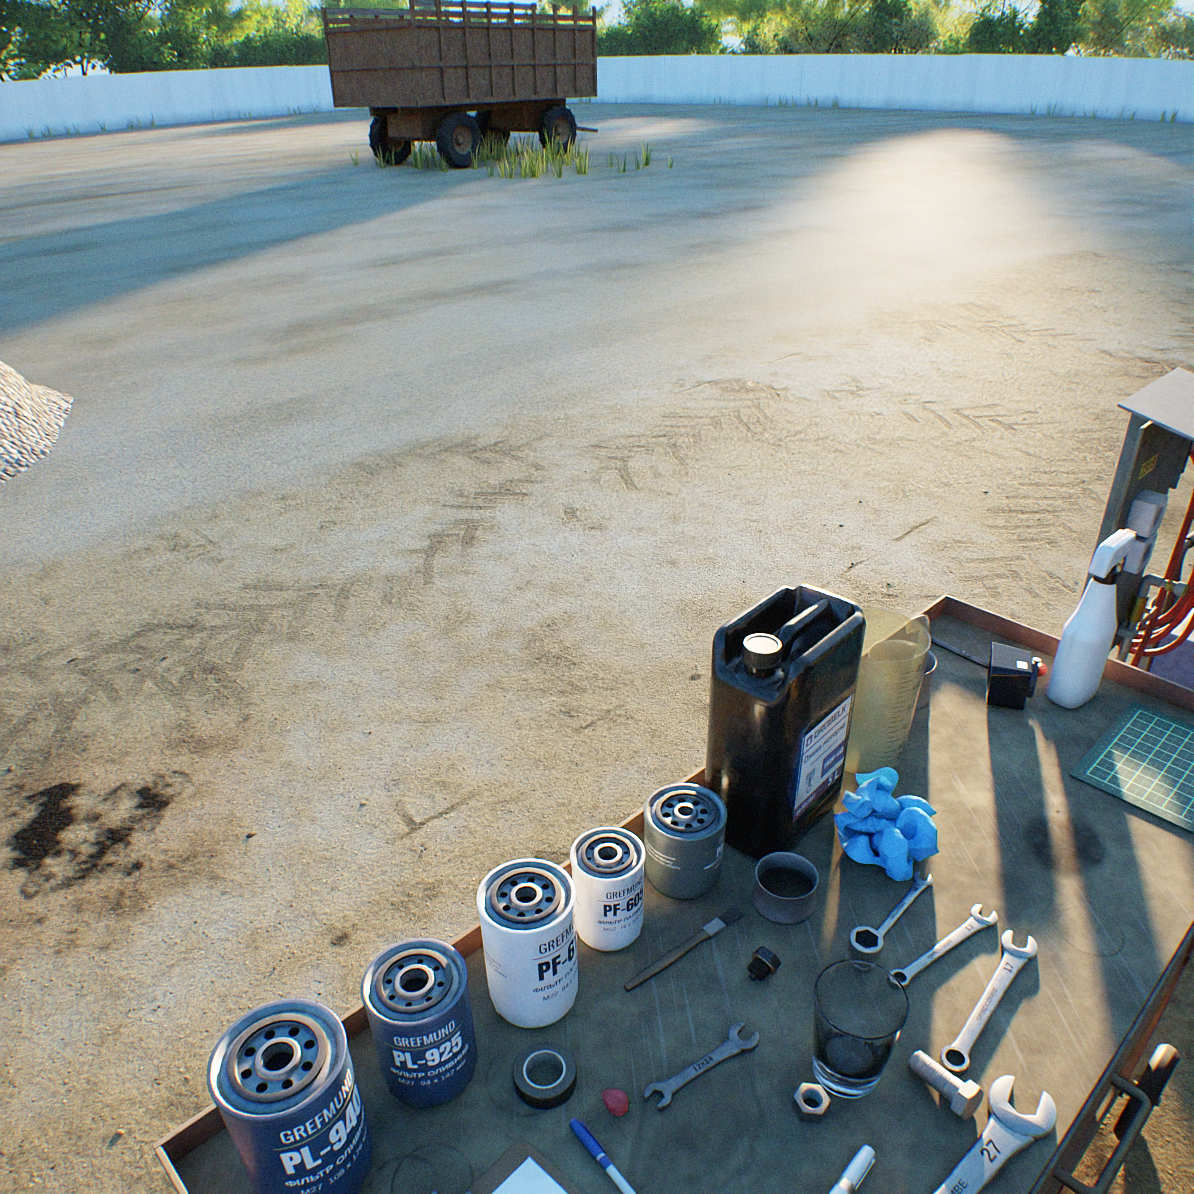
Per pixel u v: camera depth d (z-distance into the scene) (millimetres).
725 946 1040
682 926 1065
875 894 1101
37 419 5186
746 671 1048
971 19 47307
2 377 5207
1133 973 994
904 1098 880
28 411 5160
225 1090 712
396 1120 869
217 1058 734
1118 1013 952
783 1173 821
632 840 1018
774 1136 851
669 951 1035
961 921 1063
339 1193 770
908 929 1055
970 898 1092
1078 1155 1565
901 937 1045
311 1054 741
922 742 1343
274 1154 714
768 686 1033
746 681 1040
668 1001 980
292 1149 715
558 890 906
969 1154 821
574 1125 853
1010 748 1327
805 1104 878
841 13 44822
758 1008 970
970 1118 860
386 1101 885
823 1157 833
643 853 998
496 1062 921
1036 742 1338
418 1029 803
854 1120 862
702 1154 838
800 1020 957
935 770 1290
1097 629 1333
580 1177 822
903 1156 831
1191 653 2272
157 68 46554
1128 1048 984
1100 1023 942
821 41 46149
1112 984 983
